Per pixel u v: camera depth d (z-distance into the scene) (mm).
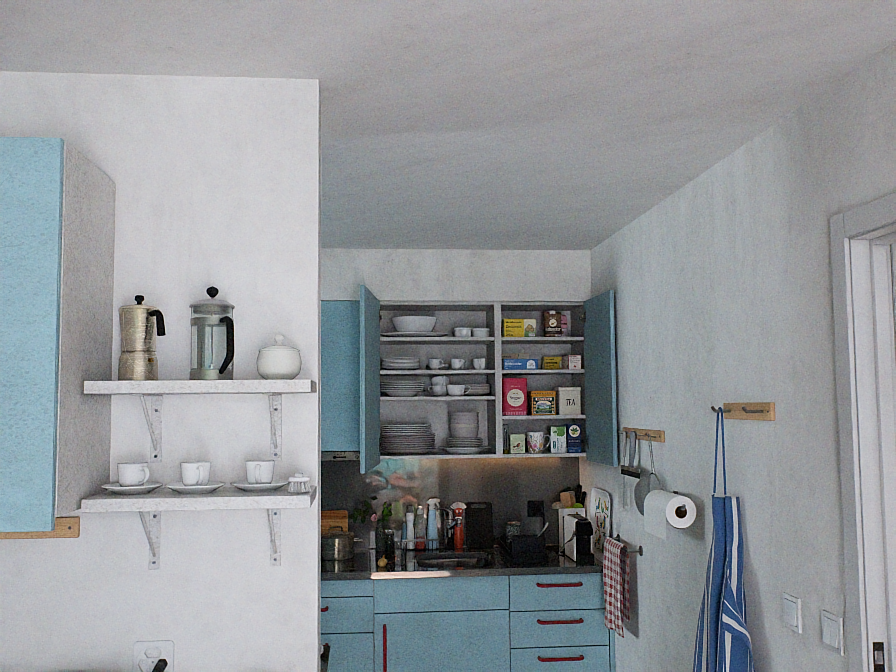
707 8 1687
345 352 4201
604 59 1933
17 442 1577
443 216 3535
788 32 1800
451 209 3409
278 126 2018
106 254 1903
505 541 4436
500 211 3452
